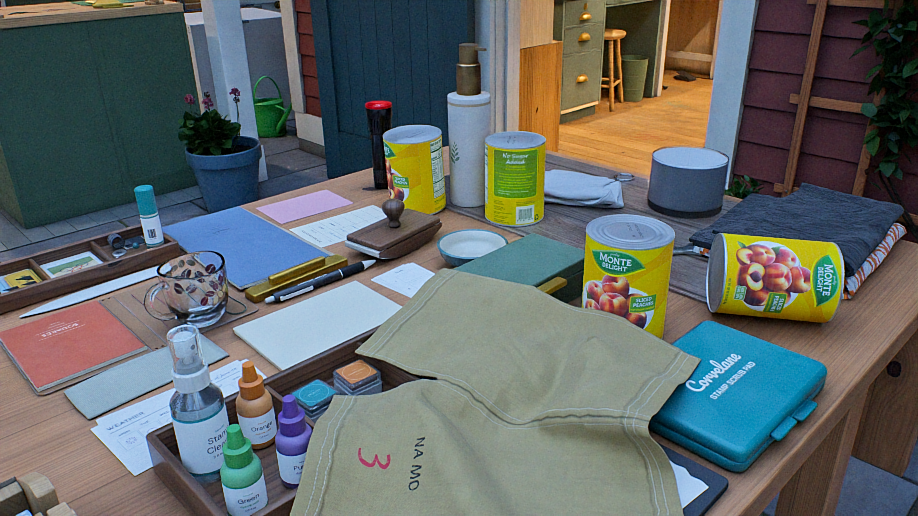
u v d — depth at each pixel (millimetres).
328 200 992
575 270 707
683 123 4165
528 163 857
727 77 2002
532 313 629
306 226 908
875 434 952
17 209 2864
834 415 563
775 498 1468
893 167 1723
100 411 564
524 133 907
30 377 601
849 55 1781
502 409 535
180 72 3106
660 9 4524
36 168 2821
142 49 2969
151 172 3145
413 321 610
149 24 2959
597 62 4222
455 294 643
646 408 486
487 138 888
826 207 843
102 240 843
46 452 524
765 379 554
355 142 3123
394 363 563
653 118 4282
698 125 4119
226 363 627
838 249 643
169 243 818
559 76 3101
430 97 2764
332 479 450
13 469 508
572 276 706
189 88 3155
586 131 4043
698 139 3859
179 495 470
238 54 3095
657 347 590
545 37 2962
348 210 958
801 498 924
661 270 605
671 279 752
